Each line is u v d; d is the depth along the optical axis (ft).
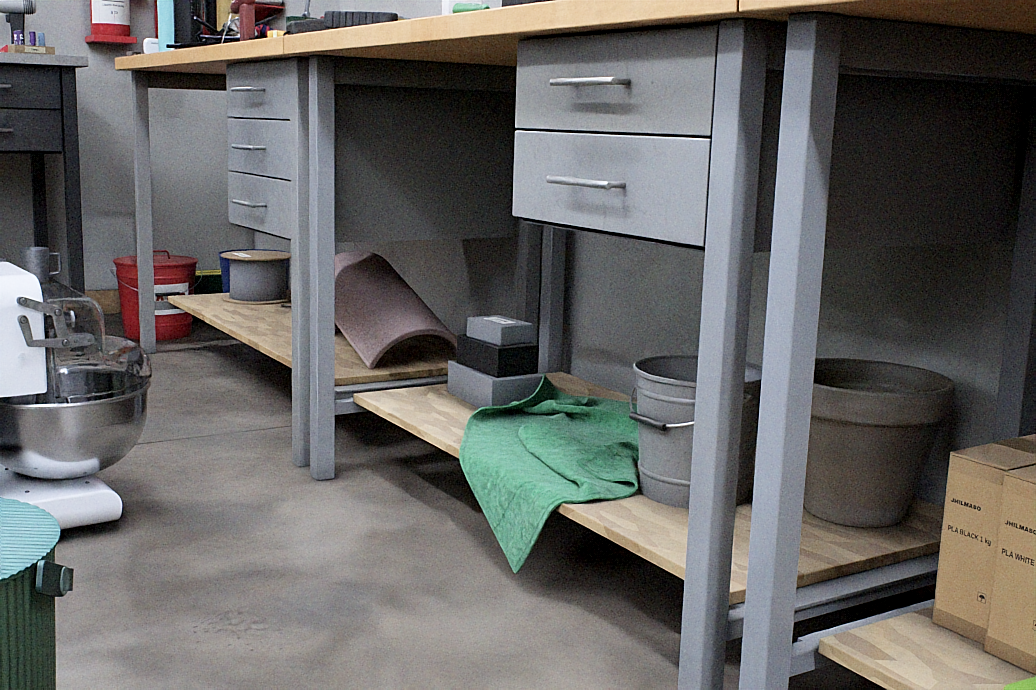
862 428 5.267
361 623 5.652
